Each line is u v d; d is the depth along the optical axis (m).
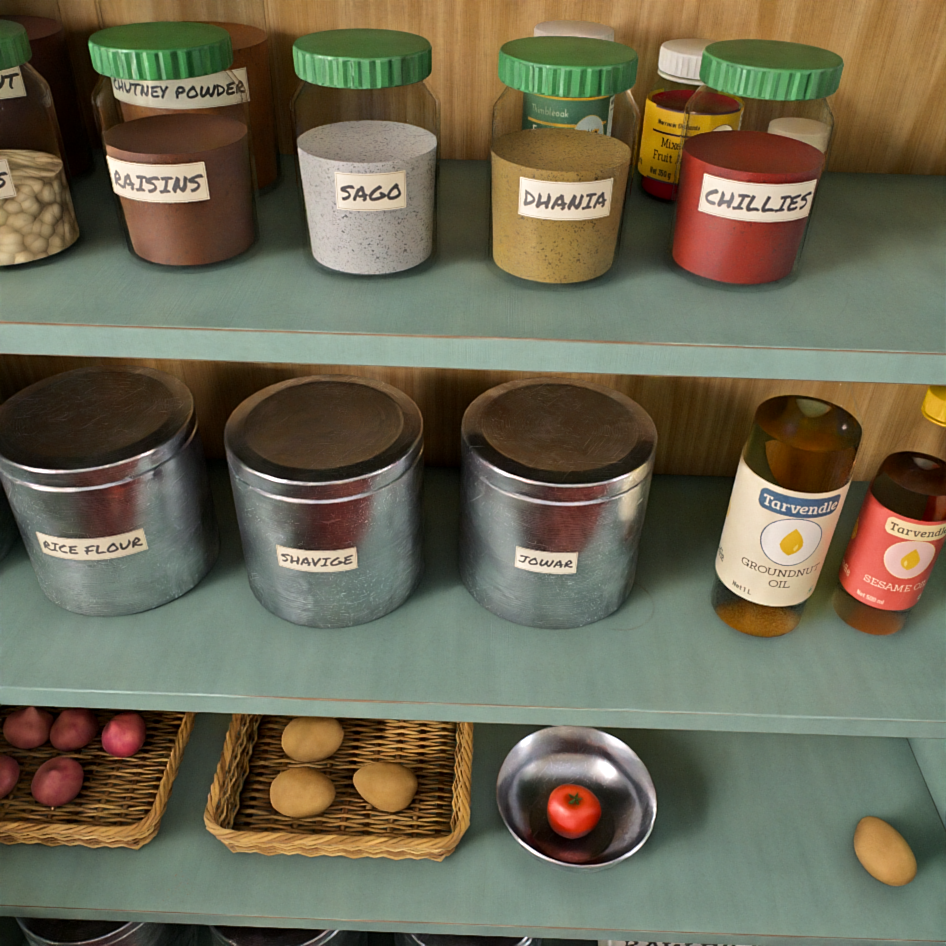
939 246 0.634
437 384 0.894
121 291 0.549
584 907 0.926
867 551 0.732
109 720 1.092
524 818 0.996
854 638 0.770
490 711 0.709
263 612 0.778
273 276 0.570
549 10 0.692
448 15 0.696
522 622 0.769
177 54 0.500
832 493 0.671
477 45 0.708
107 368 0.794
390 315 0.531
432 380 0.892
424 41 0.526
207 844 0.971
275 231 0.628
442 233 0.632
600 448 0.714
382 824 0.988
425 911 0.919
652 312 0.542
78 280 0.559
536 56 0.502
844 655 0.754
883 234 0.649
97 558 0.729
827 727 0.709
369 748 1.066
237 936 1.091
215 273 0.572
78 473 0.679
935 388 0.665
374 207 0.533
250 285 0.559
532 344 0.514
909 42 0.699
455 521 0.882
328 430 0.726
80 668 0.725
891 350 0.512
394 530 0.732
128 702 0.714
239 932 1.094
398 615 0.779
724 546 0.748
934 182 0.742
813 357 0.515
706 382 0.885
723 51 0.523
